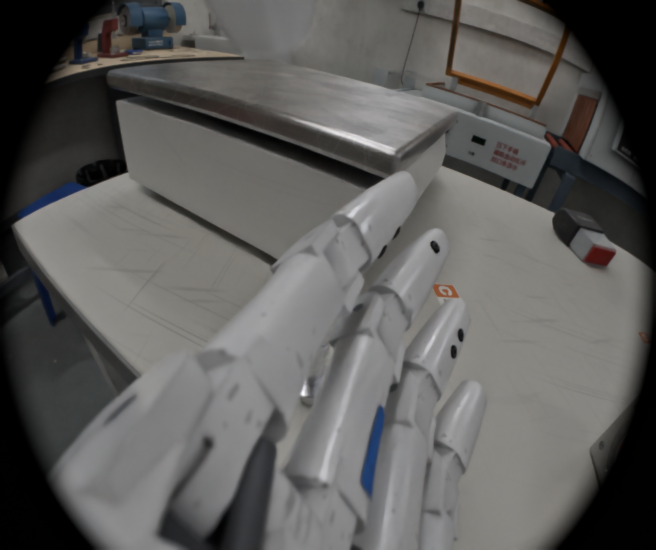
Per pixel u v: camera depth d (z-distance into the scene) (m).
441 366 0.076
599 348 0.234
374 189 0.072
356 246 0.064
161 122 0.233
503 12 1.407
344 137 0.162
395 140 0.167
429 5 1.556
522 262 0.322
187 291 0.210
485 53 1.560
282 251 0.227
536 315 0.254
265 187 0.207
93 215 0.260
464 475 0.145
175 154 0.241
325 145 0.169
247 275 0.233
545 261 0.334
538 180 1.629
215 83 0.222
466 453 0.075
